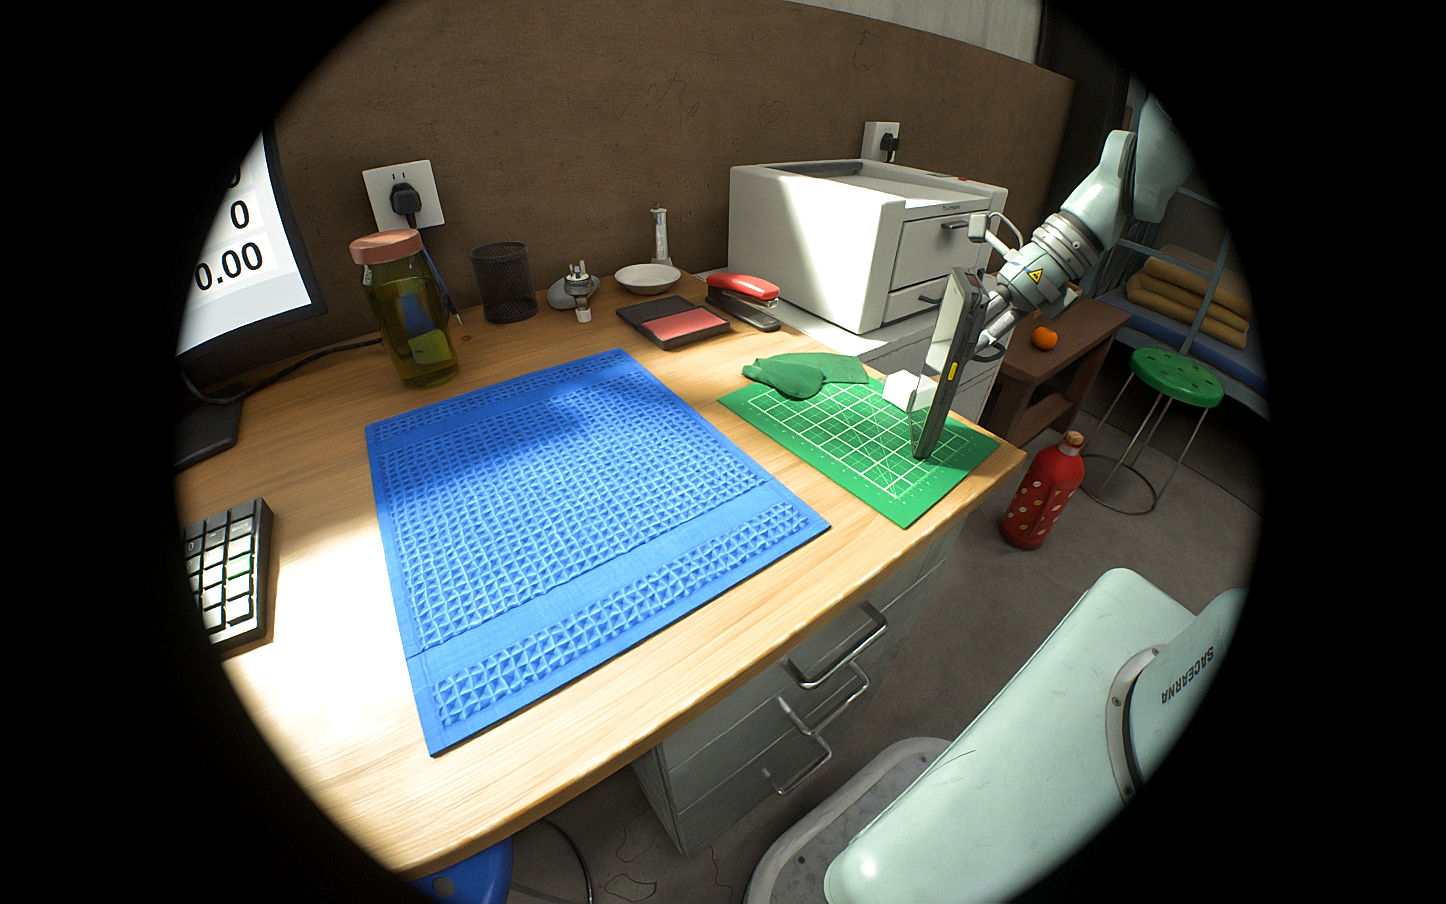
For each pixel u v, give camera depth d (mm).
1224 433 1771
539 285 787
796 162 884
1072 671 246
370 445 448
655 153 784
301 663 271
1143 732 195
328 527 365
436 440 456
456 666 278
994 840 182
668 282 750
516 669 279
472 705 259
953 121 1175
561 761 241
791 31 798
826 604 324
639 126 744
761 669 305
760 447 461
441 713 254
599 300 751
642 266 819
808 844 581
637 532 369
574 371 566
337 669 271
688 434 471
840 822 603
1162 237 1985
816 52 850
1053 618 1119
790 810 808
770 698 443
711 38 729
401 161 580
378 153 558
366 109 522
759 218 804
